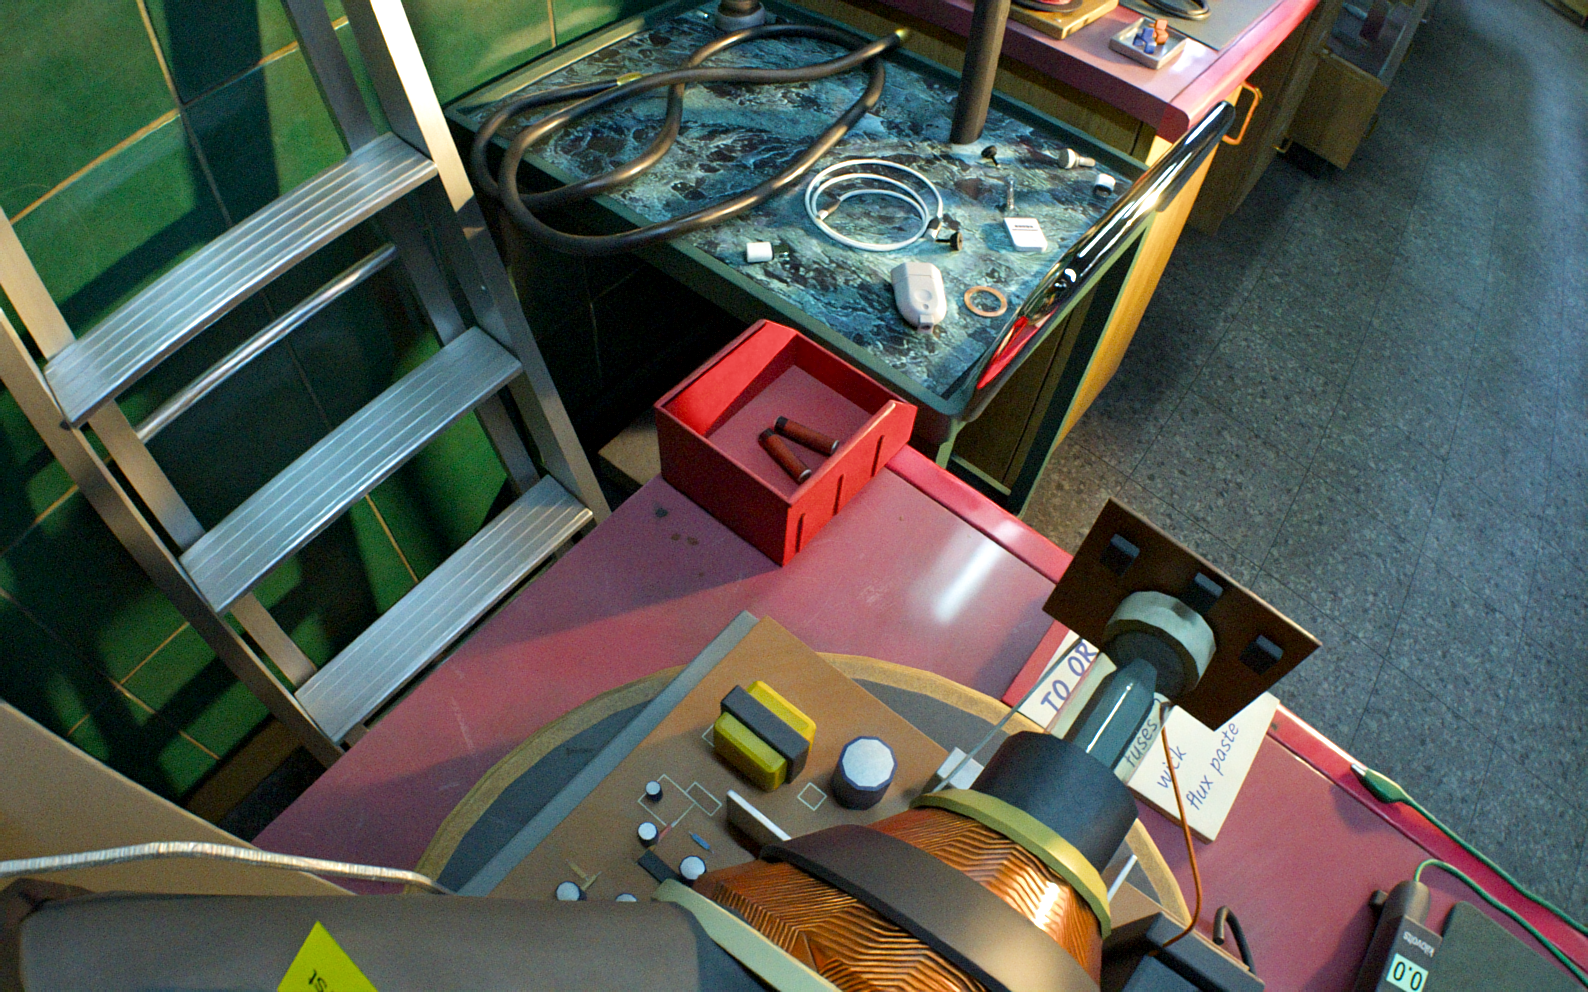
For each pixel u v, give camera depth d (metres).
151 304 0.563
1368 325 1.909
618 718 0.443
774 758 0.376
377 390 0.986
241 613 0.767
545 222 1.055
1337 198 2.220
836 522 0.558
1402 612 1.457
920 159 0.806
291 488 0.729
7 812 0.156
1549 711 1.339
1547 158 2.683
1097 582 0.273
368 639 0.881
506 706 0.478
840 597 0.529
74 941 0.111
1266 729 0.480
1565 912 1.109
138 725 0.910
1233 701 0.262
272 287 0.782
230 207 0.691
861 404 0.603
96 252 0.598
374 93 0.747
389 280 0.907
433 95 0.641
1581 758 1.279
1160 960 0.315
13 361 0.460
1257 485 1.605
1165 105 0.801
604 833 0.385
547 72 0.873
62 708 0.790
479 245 0.742
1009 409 1.271
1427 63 2.994
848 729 0.420
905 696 0.458
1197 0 0.946
